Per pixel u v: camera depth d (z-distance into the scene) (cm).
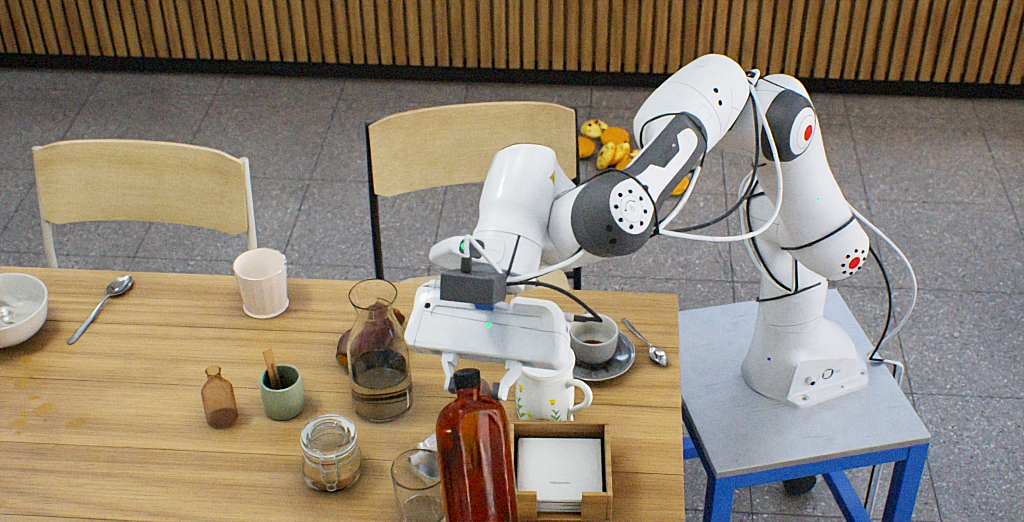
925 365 323.8
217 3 420.2
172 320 223.0
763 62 416.3
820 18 408.4
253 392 209.0
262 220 373.1
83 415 205.1
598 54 418.8
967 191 382.6
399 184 266.6
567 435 196.6
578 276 282.2
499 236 161.0
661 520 187.8
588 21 412.2
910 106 420.0
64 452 198.9
